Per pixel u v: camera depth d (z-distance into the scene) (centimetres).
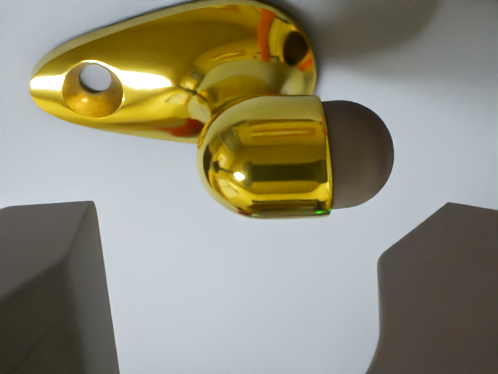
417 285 15.1
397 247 16.2
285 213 25.6
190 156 30.8
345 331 33.0
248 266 32.1
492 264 15.8
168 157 30.8
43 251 16.7
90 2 29.2
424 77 30.1
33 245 16.9
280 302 32.6
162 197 31.3
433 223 17.1
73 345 16.8
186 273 32.2
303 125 25.1
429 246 16.3
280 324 32.9
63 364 16.6
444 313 14.3
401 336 13.8
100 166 30.9
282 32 28.9
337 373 33.5
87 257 17.9
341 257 32.1
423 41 29.7
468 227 17.0
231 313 32.7
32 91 29.4
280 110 25.3
